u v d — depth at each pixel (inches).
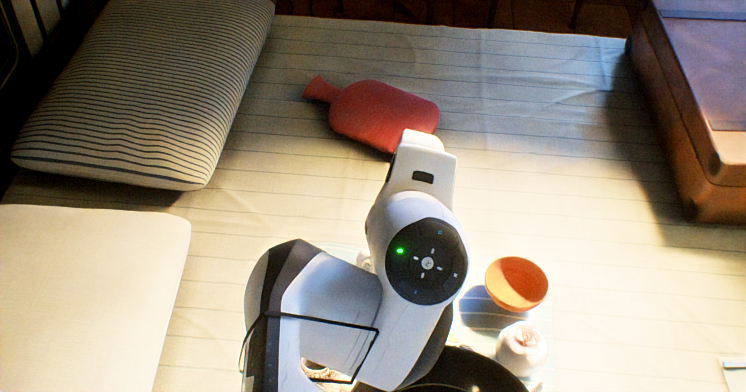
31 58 68.24
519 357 49.28
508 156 66.28
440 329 25.57
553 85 73.39
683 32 67.43
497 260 55.41
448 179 28.93
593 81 73.83
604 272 57.79
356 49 76.53
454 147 66.92
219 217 60.60
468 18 121.02
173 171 58.87
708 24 68.39
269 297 23.76
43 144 59.55
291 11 120.07
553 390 50.50
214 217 60.59
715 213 60.15
